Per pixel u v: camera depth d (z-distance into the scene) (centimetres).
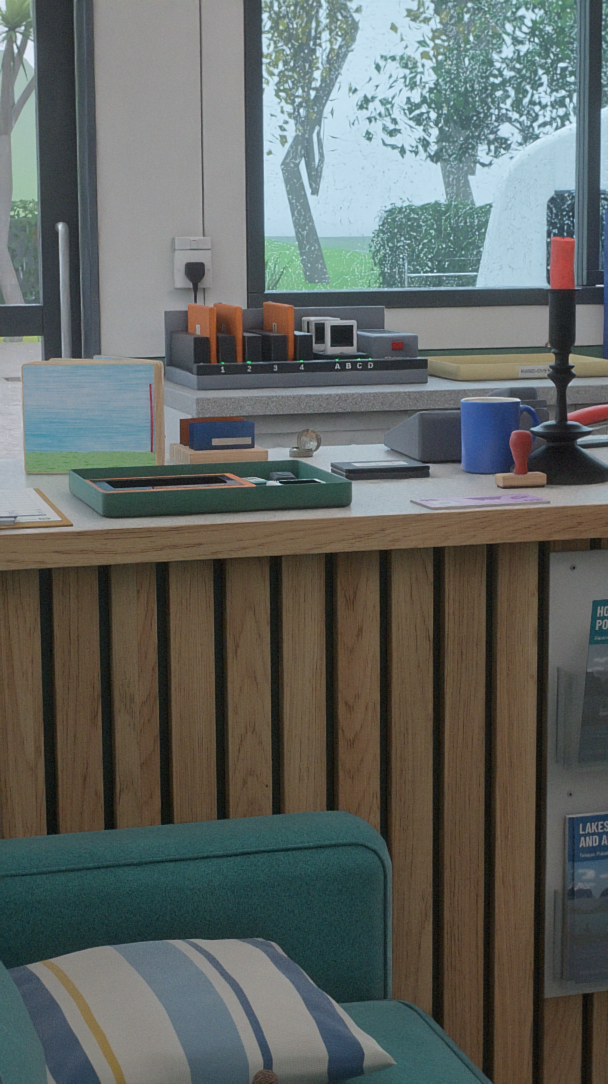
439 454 281.6
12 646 227.9
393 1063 190.4
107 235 449.1
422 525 235.3
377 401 411.1
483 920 251.6
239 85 452.3
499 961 250.9
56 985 198.4
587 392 423.6
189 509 235.1
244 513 236.2
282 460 262.2
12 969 207.4
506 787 247.6
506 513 238.0
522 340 480.2
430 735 243.7
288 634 236.8
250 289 459.2
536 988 255.2
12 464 285.3
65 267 449.1
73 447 273.2
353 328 432.5
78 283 456.5
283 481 248.0
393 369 428.0
